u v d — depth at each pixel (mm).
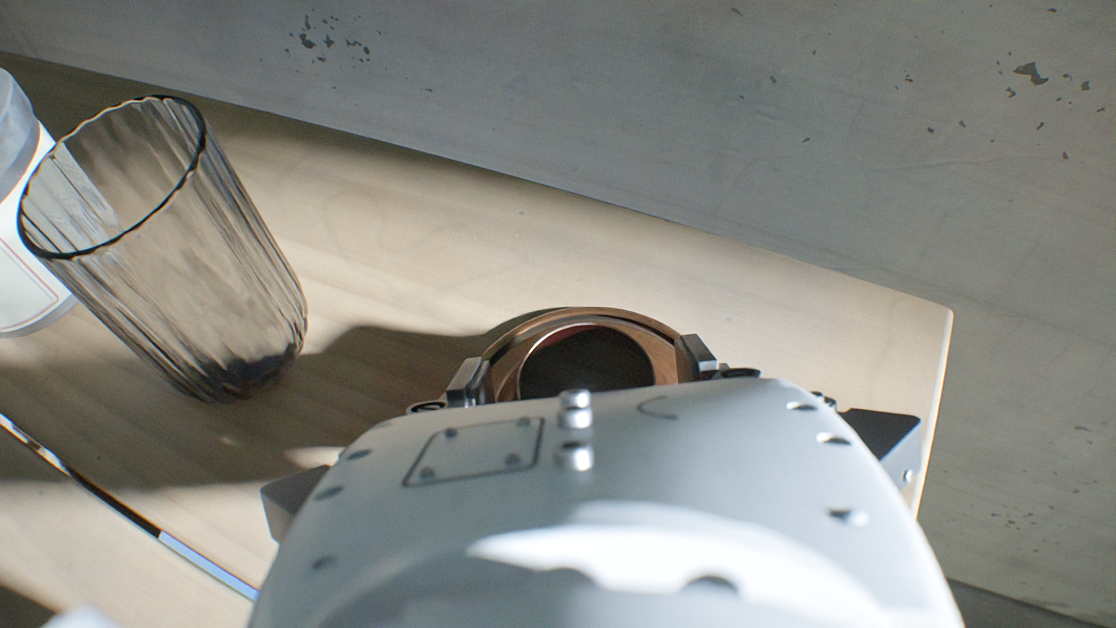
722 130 363
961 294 379
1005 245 337
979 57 266
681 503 89
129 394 262
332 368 264
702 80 343
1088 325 351
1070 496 488
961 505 571
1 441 253
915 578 71
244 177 325
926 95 293
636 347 223
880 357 251
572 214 297
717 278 275
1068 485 478
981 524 583
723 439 112
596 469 104
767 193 386
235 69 498
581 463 104
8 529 232
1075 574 586
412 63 418
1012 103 275
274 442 248
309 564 87
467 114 437
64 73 397
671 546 59
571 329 227
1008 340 390
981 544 614
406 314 275
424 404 192
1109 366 366
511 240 291
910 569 73
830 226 385
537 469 107
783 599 60
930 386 243
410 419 154
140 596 217
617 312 264
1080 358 373
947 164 317
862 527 82
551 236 291
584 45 355
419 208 305
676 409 132
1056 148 281
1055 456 457
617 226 292
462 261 287
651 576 59
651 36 334
